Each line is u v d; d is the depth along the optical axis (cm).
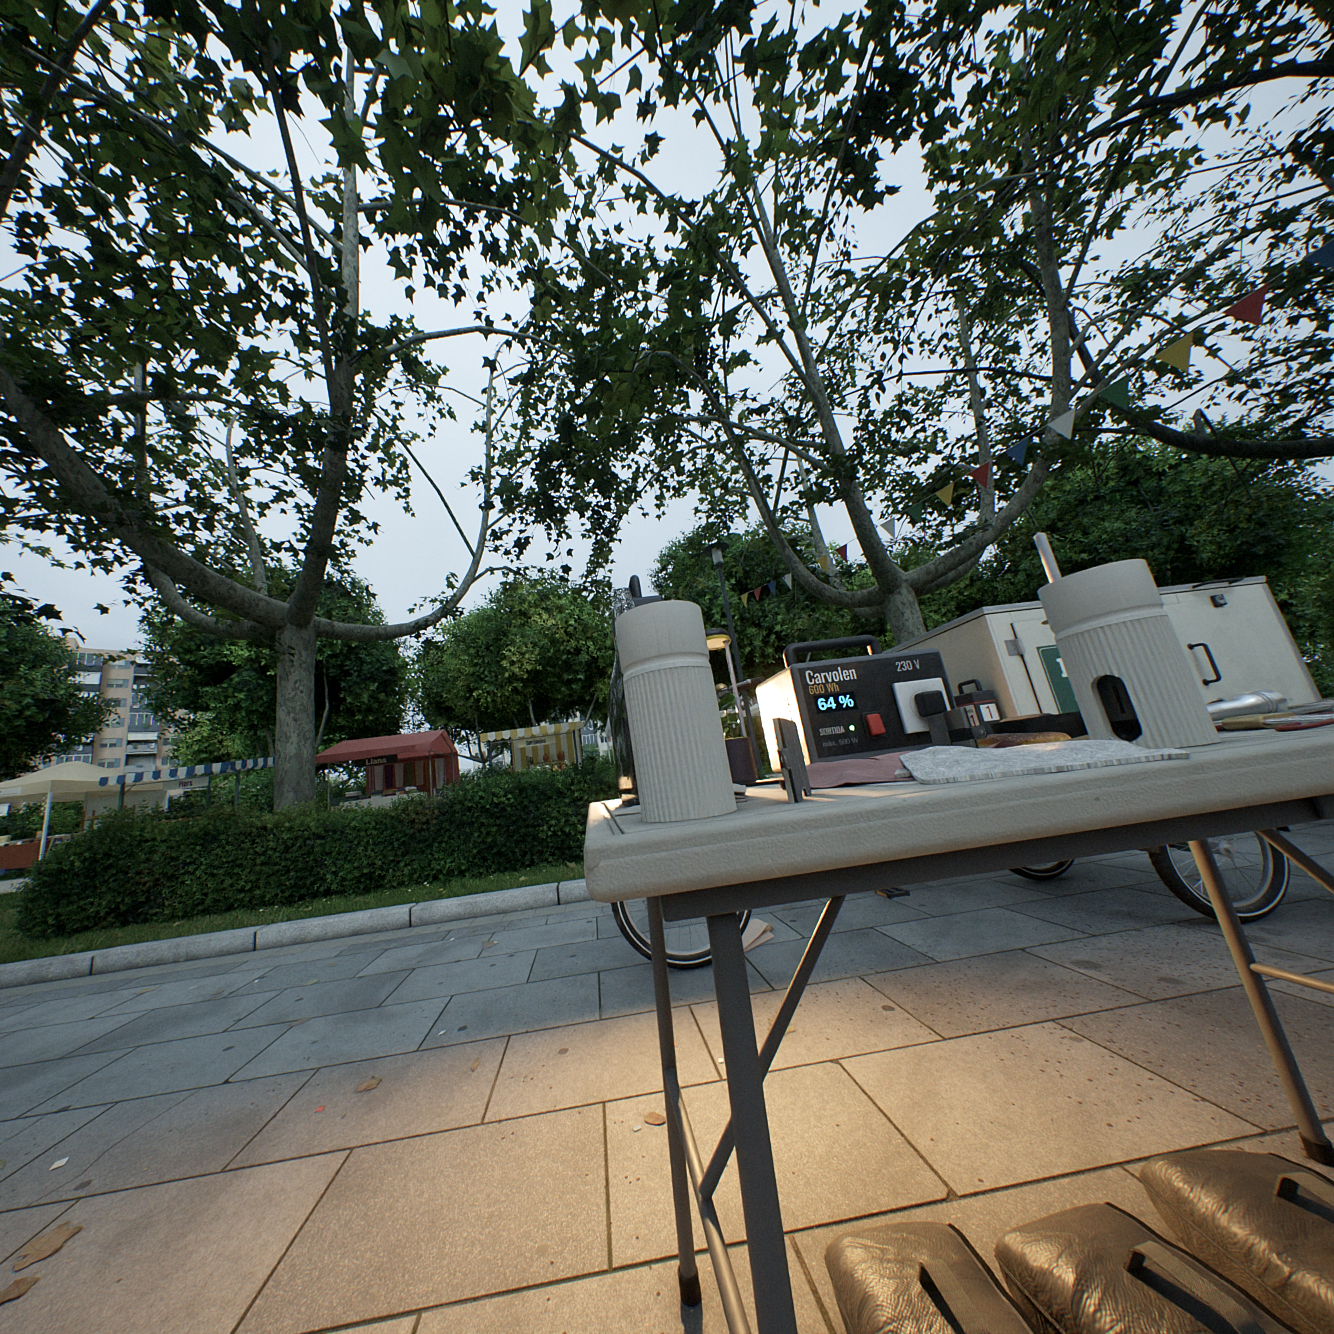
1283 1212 59.0
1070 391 527.4
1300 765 32.2
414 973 215.6
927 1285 55.9
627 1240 77.7
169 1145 117.3
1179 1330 49.0
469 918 301.1
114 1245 90.0
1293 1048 100.3
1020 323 807.9
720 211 441.7
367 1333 69.0
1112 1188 75.7
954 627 187.2
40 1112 140.1
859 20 462.7
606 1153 96.7
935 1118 94.3
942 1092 101.0
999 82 482.8
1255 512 1666.9
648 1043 134.2
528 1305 69.8
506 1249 79.0
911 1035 122.0
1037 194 543.7
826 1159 88.1
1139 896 193.6
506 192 541.1
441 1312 70.4
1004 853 33.4
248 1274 80.5
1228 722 51.4
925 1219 74.7
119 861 365.9
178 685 1788.2
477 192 548.0
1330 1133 80.2
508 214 535.4
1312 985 73.5
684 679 37.0
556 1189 89.5
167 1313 75.7
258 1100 131.6
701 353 731.0
